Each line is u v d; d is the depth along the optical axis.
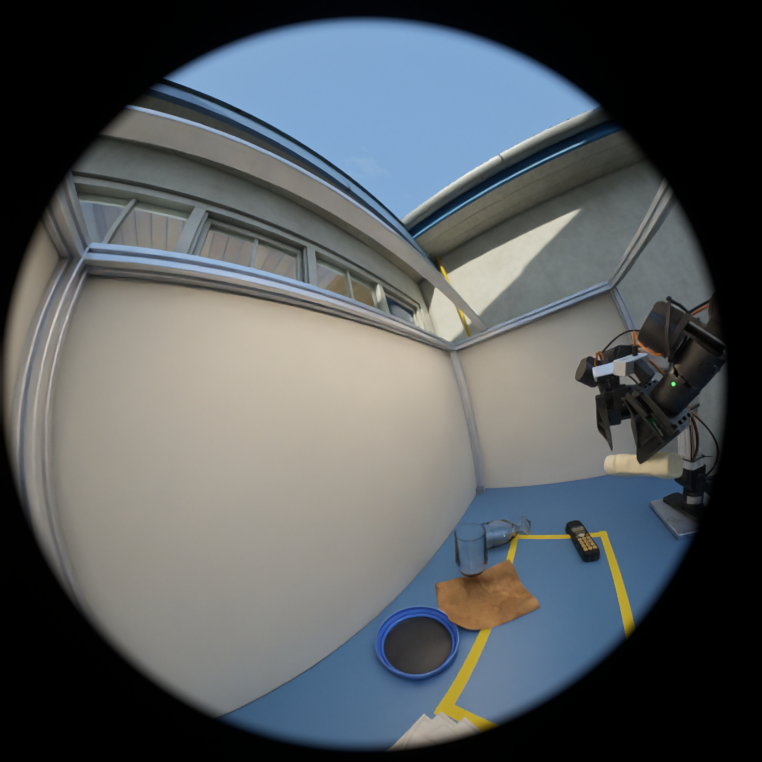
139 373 0.183
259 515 0.256
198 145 0.089
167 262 0.200
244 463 0.269
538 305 0.984
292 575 0.248
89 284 0.120
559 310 0.638
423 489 0.568
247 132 0.345
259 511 0.259
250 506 0.252
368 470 0.440
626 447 0.407
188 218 0.373
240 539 0.221
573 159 0.408
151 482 0.163
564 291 0.842
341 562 0.318
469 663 0.134
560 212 0.731
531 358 0.766
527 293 1.029
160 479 0.173
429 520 0.550
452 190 0.890
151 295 0.204
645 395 0.123
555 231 0.798
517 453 0.806
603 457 0.485
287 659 0.156
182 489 0.191
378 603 0.329
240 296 0.329
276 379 0.349
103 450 0.124
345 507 0.370
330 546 0.317
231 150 0.113
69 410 0.095
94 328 0.132
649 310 0.436
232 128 0.309
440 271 1.500
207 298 0.280
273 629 0.178
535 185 0.689
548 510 0.496
